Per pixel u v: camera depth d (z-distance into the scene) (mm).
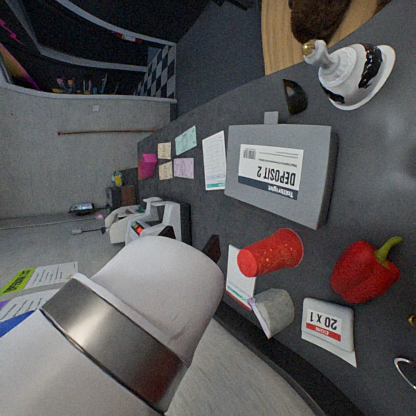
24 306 516
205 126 580
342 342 259
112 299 68
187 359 75
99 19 2037
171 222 679
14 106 1736
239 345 430
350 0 347
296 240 349
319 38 362
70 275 742
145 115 2555
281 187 336
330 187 279
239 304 529
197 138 626
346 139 254
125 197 1379
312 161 278
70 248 1056
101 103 2217
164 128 853
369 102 217
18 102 1746
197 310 89
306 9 324
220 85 1866
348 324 251
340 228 281
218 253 141
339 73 189
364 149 232
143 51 3790
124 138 2465
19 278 671
